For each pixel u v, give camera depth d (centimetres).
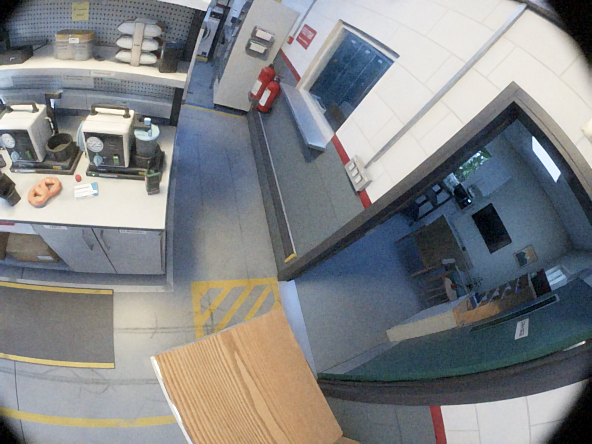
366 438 91.4
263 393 75.1
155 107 98.1
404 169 96.3
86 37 45.8
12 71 32.8
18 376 56.7
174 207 183.9
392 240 327.4
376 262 278.7
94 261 99.6
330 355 178.8
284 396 77.8
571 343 30.8
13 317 72.5
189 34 71.6
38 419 50.2
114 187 78.3
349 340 196.4
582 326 29.7
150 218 80.8
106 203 73.4
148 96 95.1
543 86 36.1
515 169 279.3
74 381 80.2
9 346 61.8
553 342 38.0
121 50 58.0
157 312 134.8
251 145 281.0
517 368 45.6
